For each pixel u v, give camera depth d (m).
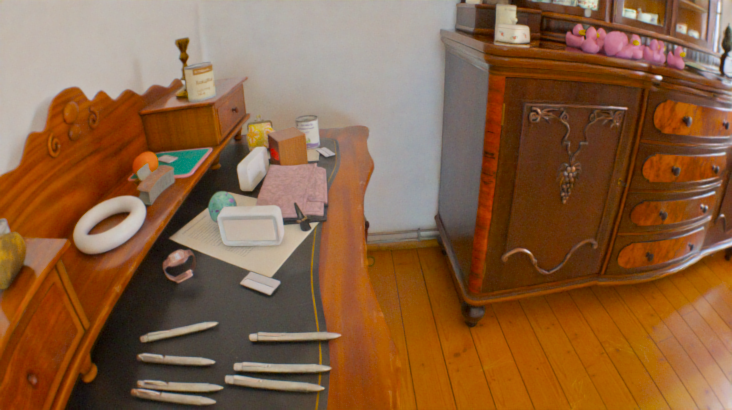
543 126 1.114
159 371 0.392
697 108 1.104
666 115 1.118
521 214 1.240
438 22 1.541
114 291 0.411
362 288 0.569
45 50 0.472
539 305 1.588
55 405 0.227
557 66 1.018
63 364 0.271
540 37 1.355
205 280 0.563
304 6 1.434
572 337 1.406
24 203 0.380
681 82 1.047
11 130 0.381
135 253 0.492
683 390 1.065
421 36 1.558
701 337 1.275
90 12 0.629
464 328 1.488
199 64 0.884
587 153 1.179
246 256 0.627
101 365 0.372
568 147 1.148
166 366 0.402
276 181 0.814
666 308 1.480
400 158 1.782
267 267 0.604
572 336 1.411
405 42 1.560
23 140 0.426
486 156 1.154
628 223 1.316
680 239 1.375
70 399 0.302
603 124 1.139
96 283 0.419
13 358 0.172
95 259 0.466
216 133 0.898
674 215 1.303
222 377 0.403
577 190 1.236
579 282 1.427
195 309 0.502
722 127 1.168
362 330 0.493
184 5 1.206
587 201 1.264
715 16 1.269
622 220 1.312
